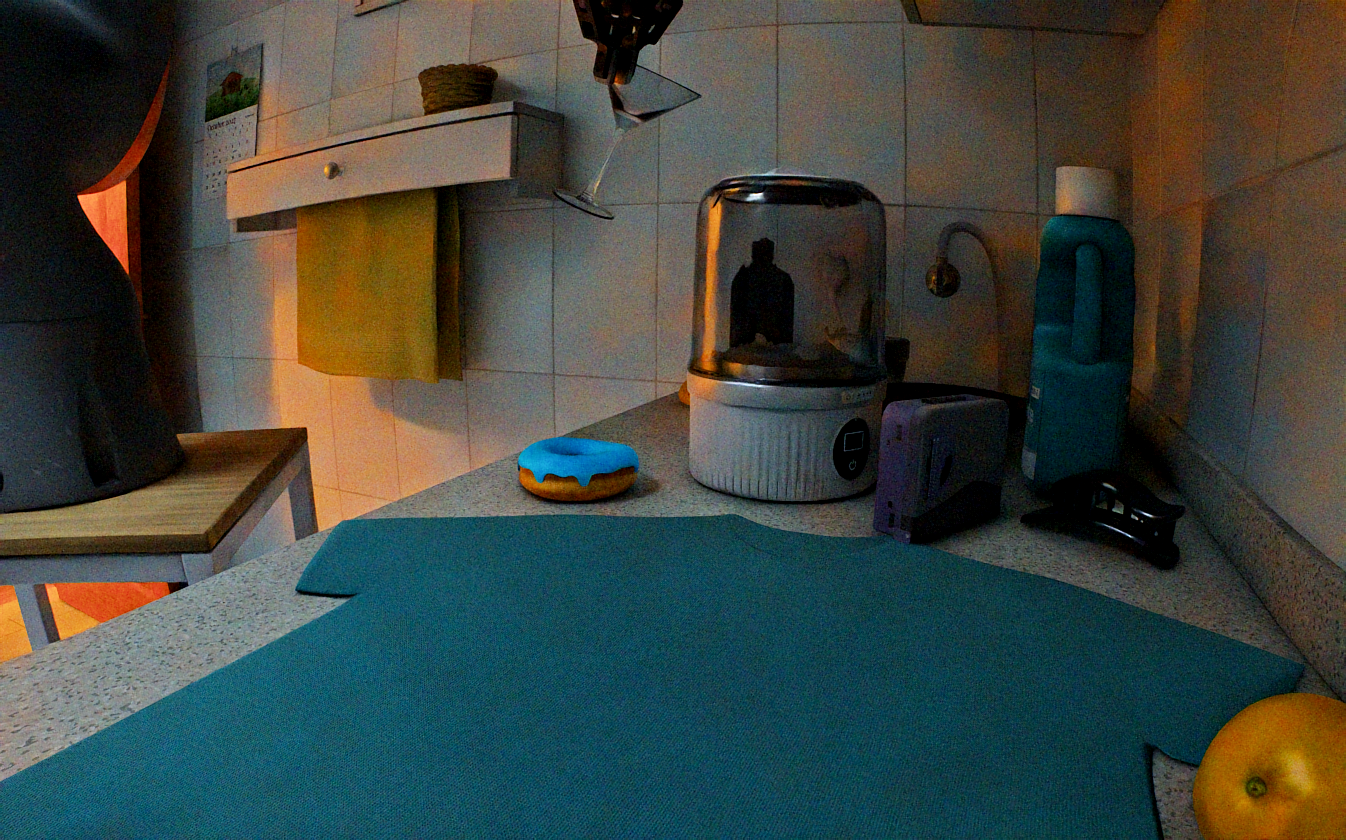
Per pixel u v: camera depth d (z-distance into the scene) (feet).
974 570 1.474
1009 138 3.313
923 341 3.705
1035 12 2.621
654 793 0.820
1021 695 1.002
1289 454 1.288
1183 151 2.171
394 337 4.502
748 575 1.455
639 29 2.201
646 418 2.961
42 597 2.463
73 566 1.476
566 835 0.740
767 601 1.341
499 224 4.458
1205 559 1.495
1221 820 0.566
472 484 2.063
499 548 1.566
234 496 1.823
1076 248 1.902
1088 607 1.277
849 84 3.541
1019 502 1.951
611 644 1.178
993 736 0.909
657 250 4.124
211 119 5.301
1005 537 1.690
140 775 0.723
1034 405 1.981
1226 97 1.693
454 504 1.889
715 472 2.003
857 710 0.991
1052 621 1.228
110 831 0.634
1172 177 2.351
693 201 3.987
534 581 1.407
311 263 4.672
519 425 4.703
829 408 1.871
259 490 2.025
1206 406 1.940
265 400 5.635
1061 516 1.659
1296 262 1.285
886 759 0.877
